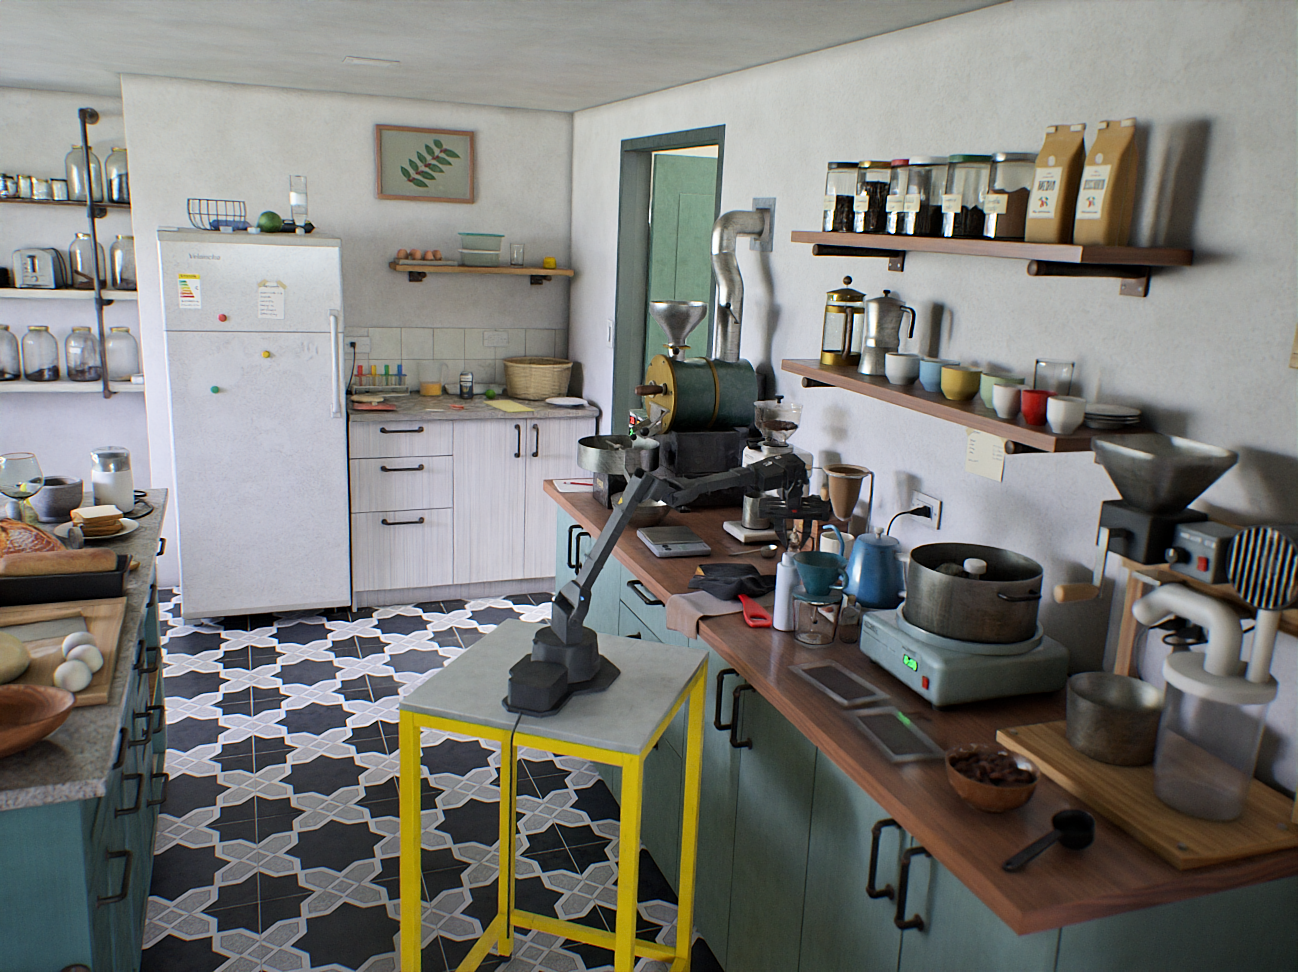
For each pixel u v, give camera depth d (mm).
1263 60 1738
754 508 2975
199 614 4458
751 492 3037
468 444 4796
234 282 4205
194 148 4636
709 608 2456
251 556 4476
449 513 4841
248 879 2899
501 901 2580
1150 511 1713
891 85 2692
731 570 2691
